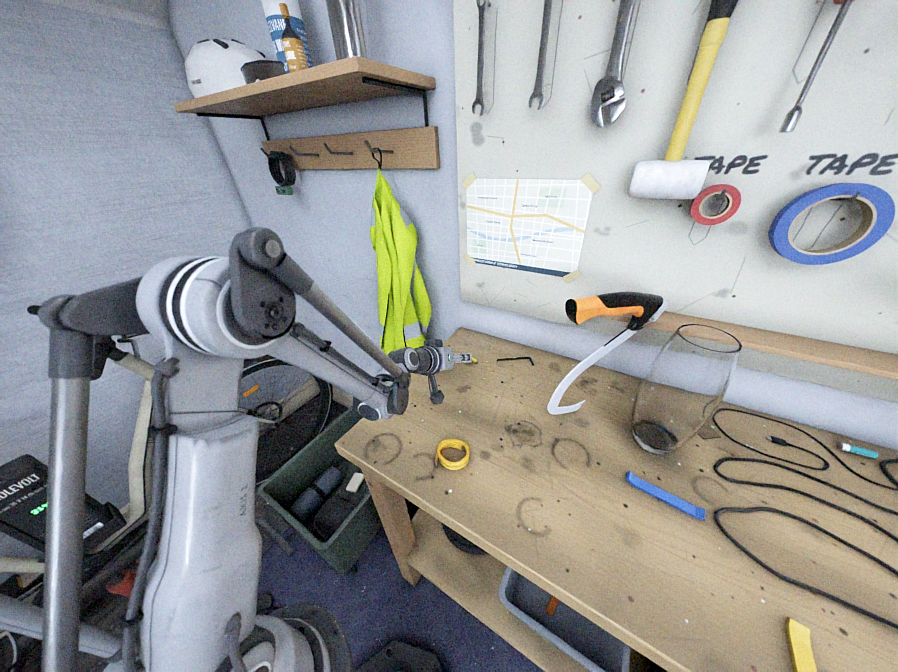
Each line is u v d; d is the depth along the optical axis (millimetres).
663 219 539
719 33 379
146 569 192
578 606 390
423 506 510
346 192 961
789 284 494
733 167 461
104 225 998
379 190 805
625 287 632
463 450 578
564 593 393
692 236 530
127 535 995
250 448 225
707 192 463
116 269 1049
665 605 378
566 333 797
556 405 624
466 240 779
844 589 384
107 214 997
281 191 995
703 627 359
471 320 954
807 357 476
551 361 815
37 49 811
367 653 944
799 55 380
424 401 701
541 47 482
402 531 856
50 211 898
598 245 618
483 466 552
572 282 687
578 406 654
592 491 505
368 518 996
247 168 1178
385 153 760
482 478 532
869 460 535
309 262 1283
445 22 589
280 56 683
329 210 1048
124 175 1007
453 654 936
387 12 635
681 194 464
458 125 645
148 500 1006
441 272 920
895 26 337
